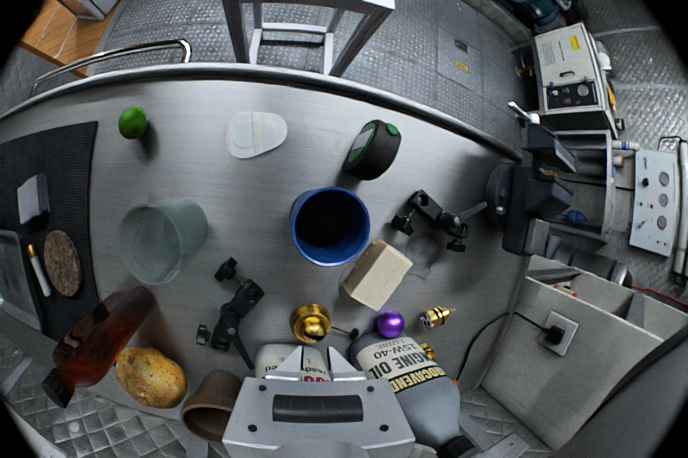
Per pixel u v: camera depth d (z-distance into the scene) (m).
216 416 0.263
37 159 0.127
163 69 0.187
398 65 1.136
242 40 0.472
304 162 0.283
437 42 1.165
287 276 0.306
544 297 0.417
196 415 0.233
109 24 0.492
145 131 0.210
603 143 0.984
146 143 0.215
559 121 1.149
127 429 0.203
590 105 0.777
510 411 0.405
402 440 0.106
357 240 0.241
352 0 0.342
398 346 0.320
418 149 0.323
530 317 0.445
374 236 0.330
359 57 1.068
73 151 0.165
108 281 0.225
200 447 0.257
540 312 0.419
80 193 0.185
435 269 0.375
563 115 1.042
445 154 0.338
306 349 0.322
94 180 0.194
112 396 0.240
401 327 0.328
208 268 0.273
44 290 0.153
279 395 0.135
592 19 0.568
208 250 0.269
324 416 0.124
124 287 0.236
